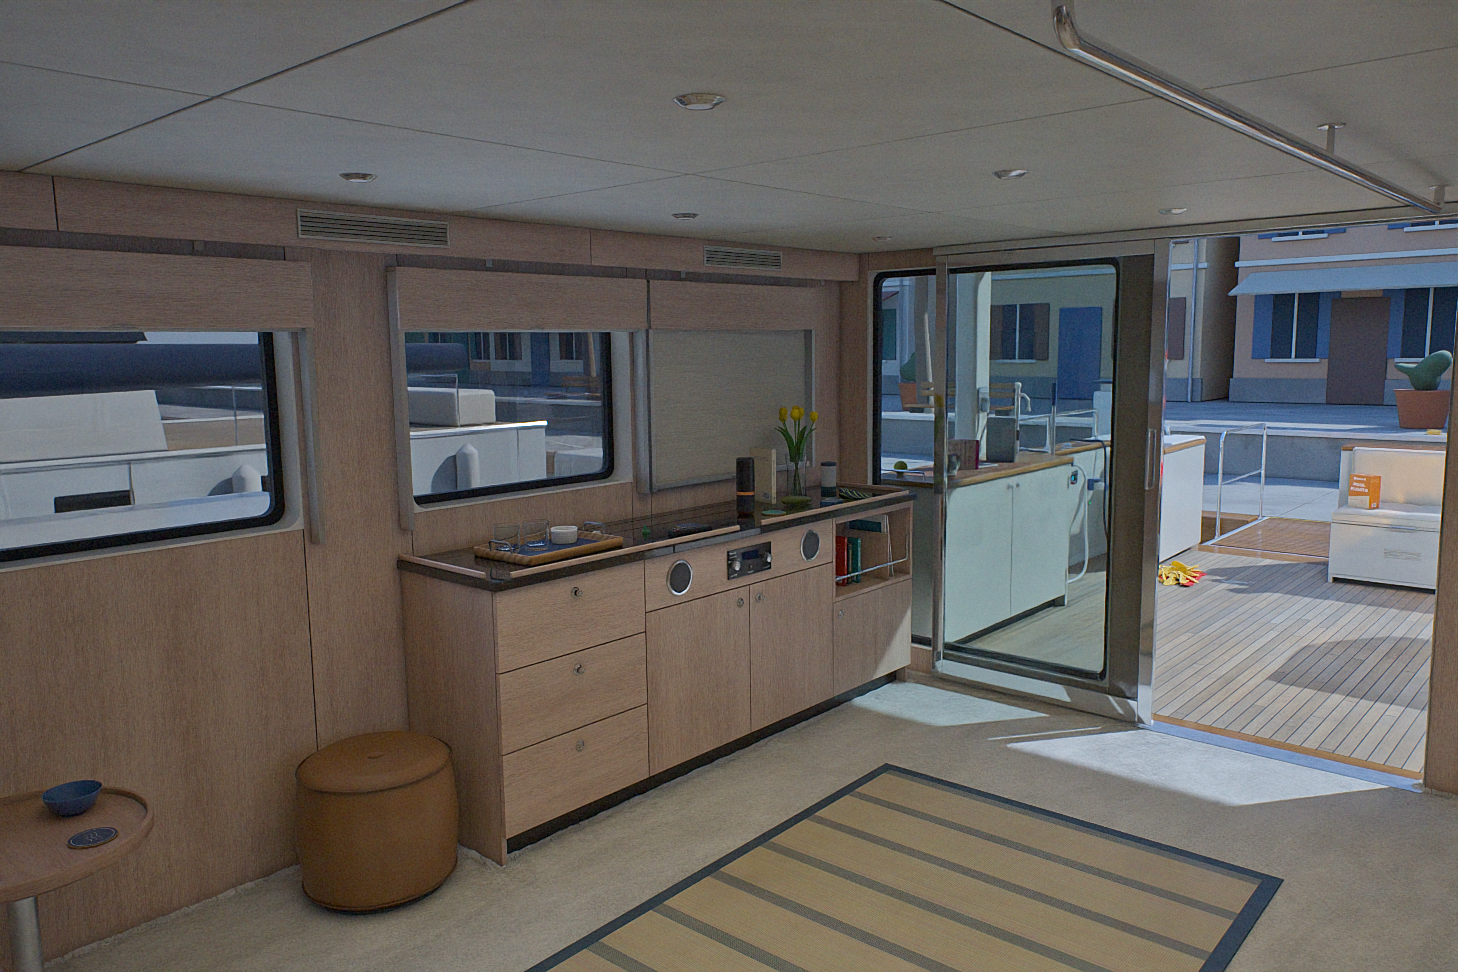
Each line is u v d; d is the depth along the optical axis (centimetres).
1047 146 222.8
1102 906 283.7
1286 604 601.6
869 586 441.2
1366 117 199.7
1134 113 191.8
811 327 468.6
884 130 203.1
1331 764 376.7
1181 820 334.6
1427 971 255.2
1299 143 187.0
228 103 174.8
